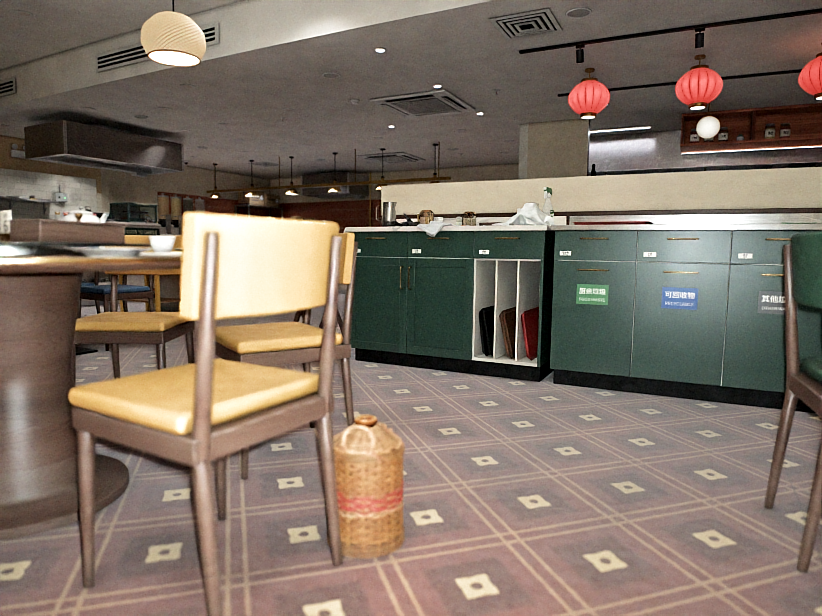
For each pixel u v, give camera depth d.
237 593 1.238
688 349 2.860
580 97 5.150
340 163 11.289
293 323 2.277
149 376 1.309
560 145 7.383
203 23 5.076
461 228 3.366
